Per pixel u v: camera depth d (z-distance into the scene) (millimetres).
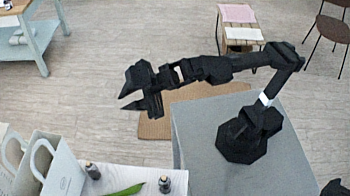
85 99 2307
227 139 1038
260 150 1035
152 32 2870
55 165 684
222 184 960
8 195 776
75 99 2308
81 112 2220
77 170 832
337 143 1987
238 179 971
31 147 712
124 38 2816
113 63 2581
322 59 2624
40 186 762
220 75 649
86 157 1957
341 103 2251
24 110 2230
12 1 1991
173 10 3135
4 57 2372
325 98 2291
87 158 1952
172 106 1187
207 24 2955
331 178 1796
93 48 2729
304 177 959
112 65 2564
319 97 2299
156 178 903
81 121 2162
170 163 1934
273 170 987
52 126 2127
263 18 3054
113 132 2099
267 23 2992
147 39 2797
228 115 1154
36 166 740
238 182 963
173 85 635
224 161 1020
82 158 1950
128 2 3276
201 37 2810
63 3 3358
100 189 873
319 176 1817
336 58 2641
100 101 2292
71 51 2712
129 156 1969
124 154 1979
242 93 1229
